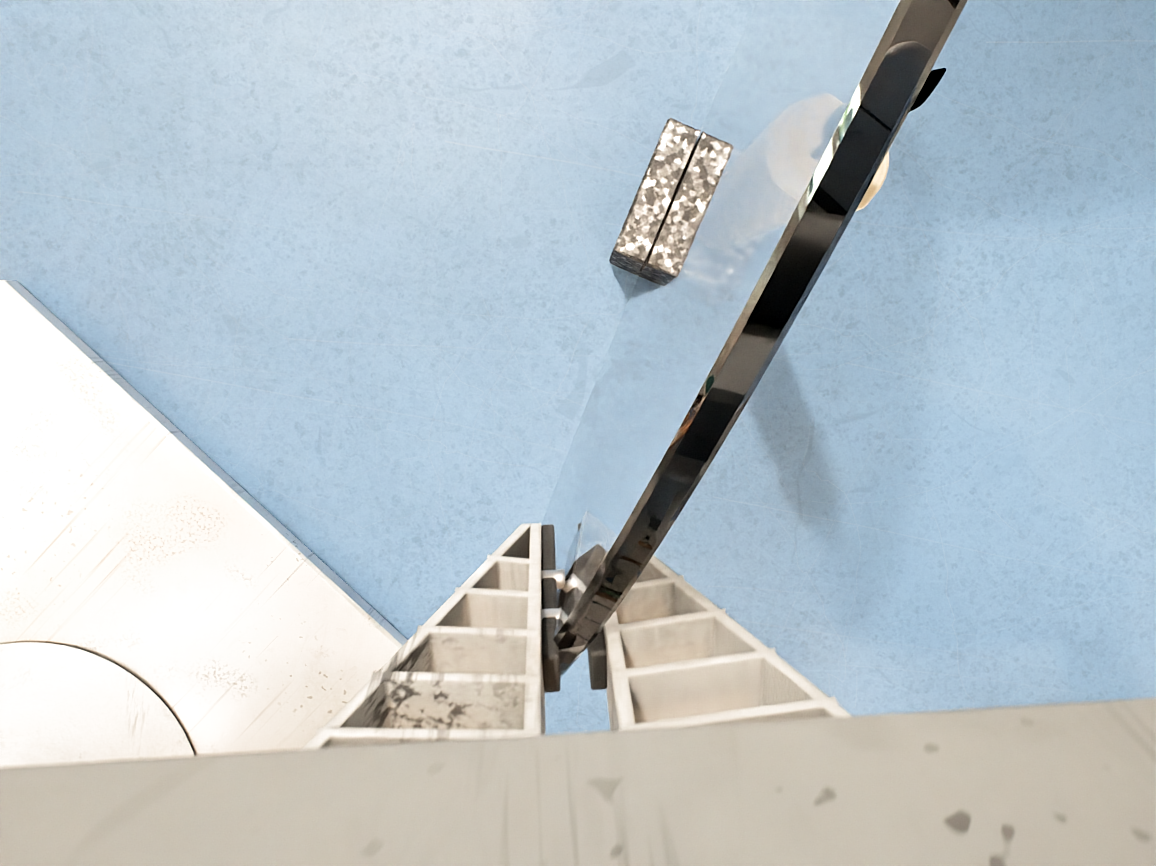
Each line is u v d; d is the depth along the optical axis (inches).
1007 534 13.90
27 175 13.29
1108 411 13.67
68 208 13.34
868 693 14.21
